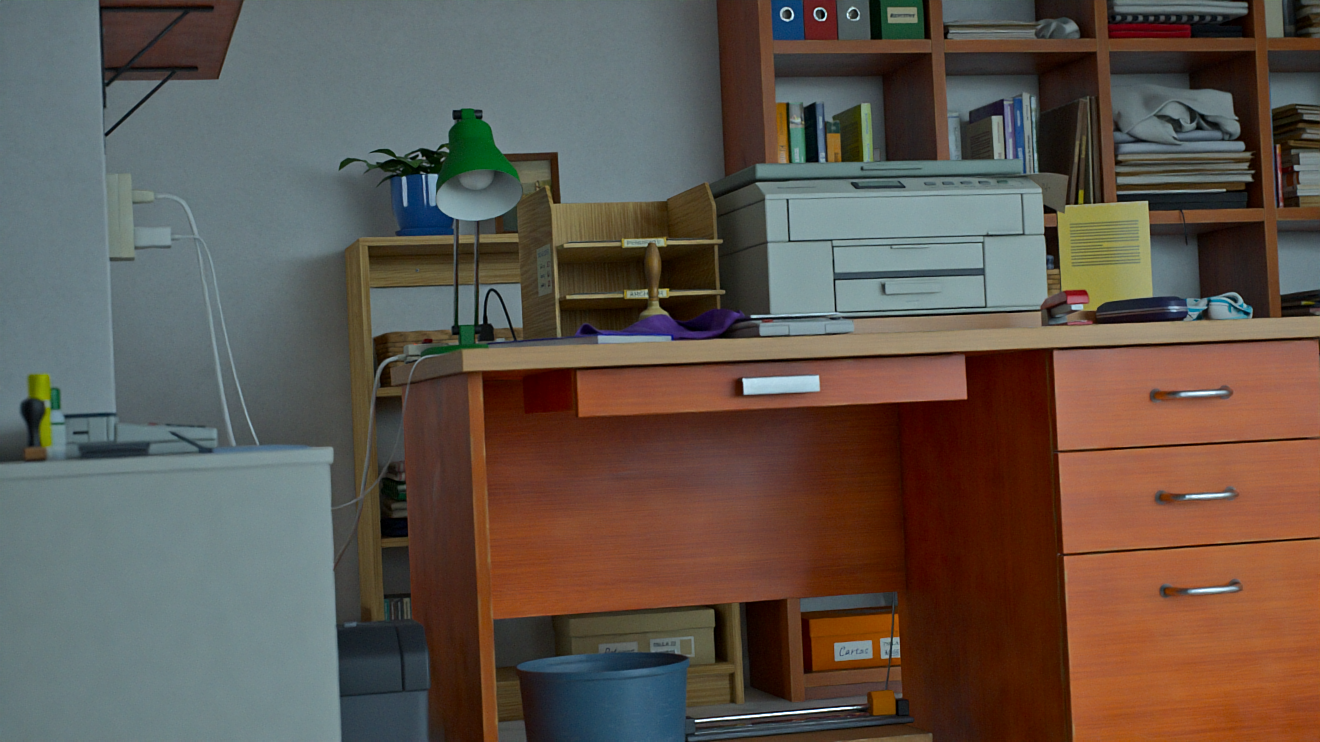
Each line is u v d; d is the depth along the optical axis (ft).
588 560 12.238
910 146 17.154
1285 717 10.854
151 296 16.301
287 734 7.987
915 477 12.467
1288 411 10.911
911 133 17.122
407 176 15.966
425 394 11.309
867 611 16.802
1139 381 10.725
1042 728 10.905
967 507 11.734
